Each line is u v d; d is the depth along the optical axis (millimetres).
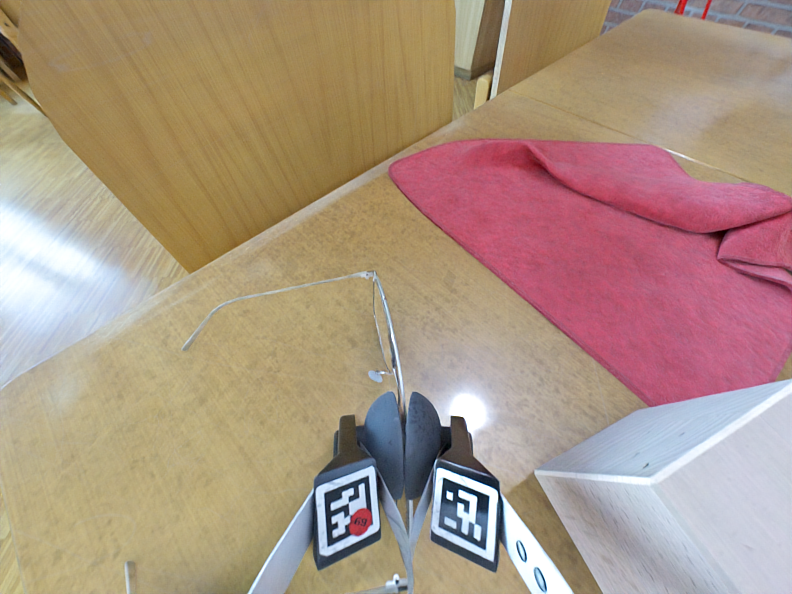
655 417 134
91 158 195
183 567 127
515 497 143
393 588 96
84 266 1123
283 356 181
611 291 209
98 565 127
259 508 139
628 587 106
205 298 203
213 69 235
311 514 76
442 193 267
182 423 159
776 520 76
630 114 361
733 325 195
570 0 528
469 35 1869
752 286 213
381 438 101
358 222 248
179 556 129
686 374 176
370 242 235
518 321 197
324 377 174
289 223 246
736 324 196
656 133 337
